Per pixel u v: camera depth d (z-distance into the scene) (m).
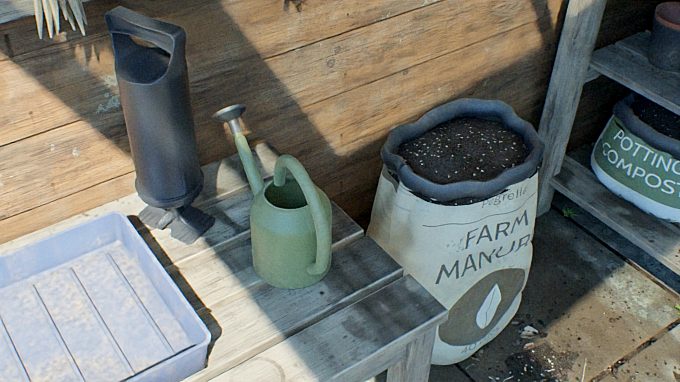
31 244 1.112
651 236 1.854
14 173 1.187
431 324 1.100
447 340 1.593
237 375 1.016
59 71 1.137
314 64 1.440
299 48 1.398
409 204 1.435
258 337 1.067
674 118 1.885
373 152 1.697
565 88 1.834
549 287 1.904
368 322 1.090
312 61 1.433
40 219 1.265
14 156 1.172
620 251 2.012
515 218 1.484
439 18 1.579
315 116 1.521
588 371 1.711
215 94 1.339
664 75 1.808
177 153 1.110
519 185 1.431
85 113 1.200
